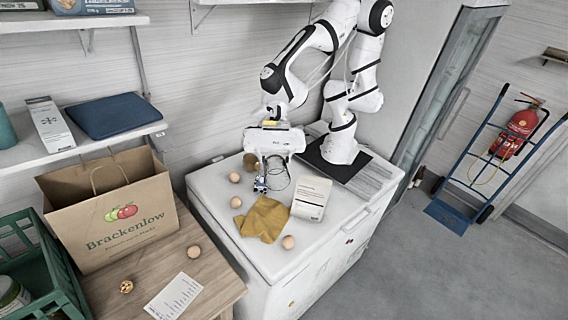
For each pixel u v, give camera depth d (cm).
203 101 116.7
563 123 187.6
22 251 94.0
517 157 213.6
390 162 153.9
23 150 66.1
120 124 77.2
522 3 181.6
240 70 121.3
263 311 105.1
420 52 120.6
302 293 128.5
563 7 169.1
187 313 86.2
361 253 185.3
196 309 87.5
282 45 130.3
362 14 93.4
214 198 110.8
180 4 90.4
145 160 101.2
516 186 220.4
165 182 91.3
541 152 201.7
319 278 135.8
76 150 69.4
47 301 65.0
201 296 90.7
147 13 85.4
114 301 86.0
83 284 88.6
